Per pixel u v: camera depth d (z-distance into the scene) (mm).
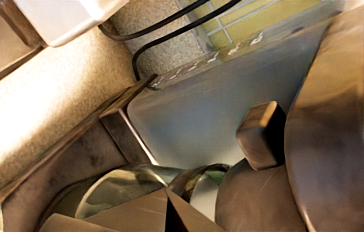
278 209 199
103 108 435
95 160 399
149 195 117
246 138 195
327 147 157
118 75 518
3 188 350
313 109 172
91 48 495
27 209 335
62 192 359
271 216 202
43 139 411
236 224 225
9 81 401
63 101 442
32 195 341
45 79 432
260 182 217
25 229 329
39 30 291
